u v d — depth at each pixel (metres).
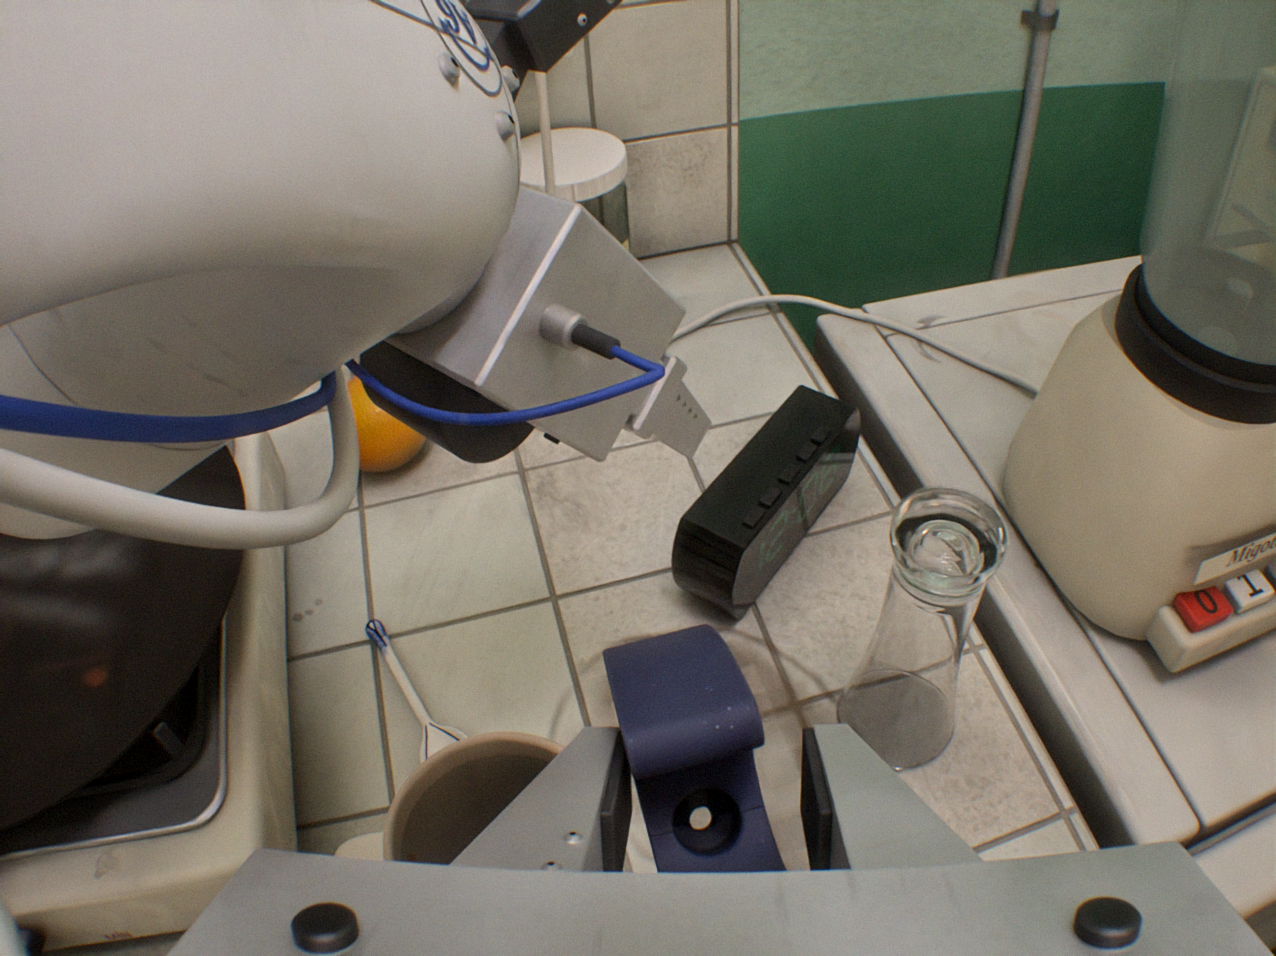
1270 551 0.440
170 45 0.078
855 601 0.536
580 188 0.623
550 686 0.506
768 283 0.847
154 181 0.078
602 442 0.327
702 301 0.742
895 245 0.854
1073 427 0.477
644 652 0.180
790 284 0.854
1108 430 0.450
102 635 0.404
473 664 0.518
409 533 0.587
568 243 0.275
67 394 0.141
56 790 0.345
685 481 0.608
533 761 0.357
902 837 0.126
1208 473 0.409
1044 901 0.077
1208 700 0.458
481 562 0.569
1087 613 0.493
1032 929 0.073
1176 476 0.418
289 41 0.093
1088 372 0.462
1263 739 0.437
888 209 0.824
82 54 0.070
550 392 0.296
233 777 0.394
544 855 0.125
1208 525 0.425
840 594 0.540
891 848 0.123
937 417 0.624
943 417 0.626
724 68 0.684
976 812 0.439
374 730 0.489
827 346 0.697
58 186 0.070
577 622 0.535
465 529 0.588
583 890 0.084
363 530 0.592
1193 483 0.414
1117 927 0.068
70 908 0.352
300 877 0.084
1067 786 0.472
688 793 0.174
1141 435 0.429
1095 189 0.868
